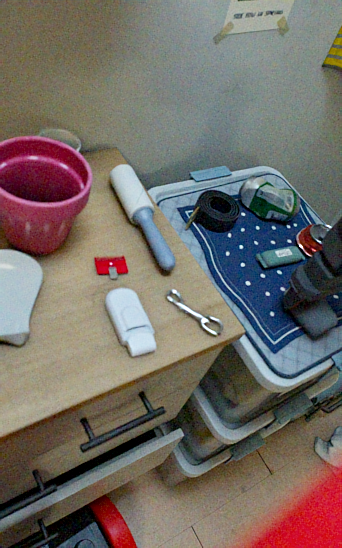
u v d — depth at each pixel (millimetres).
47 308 643
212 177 1011
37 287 638
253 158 1187
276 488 1414
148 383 692
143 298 693
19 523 807
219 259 865
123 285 699
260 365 753
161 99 874
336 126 1270
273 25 870
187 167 1077
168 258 706
